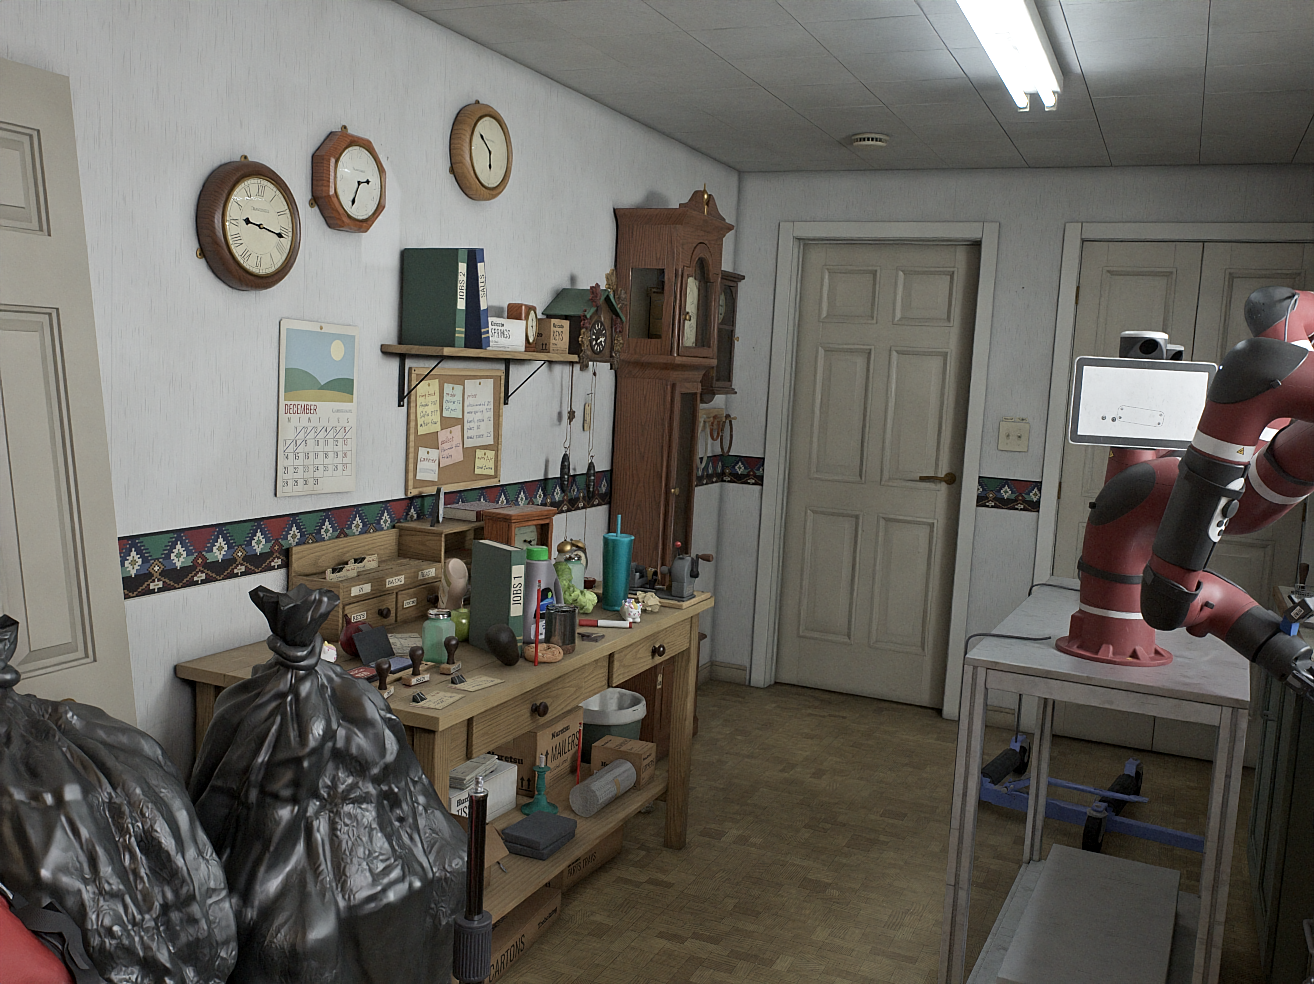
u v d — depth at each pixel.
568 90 3.709
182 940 1.540
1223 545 4.490
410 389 3.081
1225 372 1.773
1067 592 2.886
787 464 5.235
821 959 2.870
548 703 2.602
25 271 1.952
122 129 2.202
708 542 5.211
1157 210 4.480
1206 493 1.813
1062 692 2.097
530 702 2.526
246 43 2.463
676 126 4.218
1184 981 2.556
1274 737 2.998
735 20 2.885
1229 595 1.951
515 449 3.618
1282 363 1.729
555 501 3.883
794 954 2.887
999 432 4.774
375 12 2.828
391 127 2.924
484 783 3.084
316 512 2.803
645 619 3.092
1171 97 3.410
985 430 4.802
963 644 4.894
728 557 5.303
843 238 4.979
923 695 5.096
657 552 4.177
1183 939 2.752
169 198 2.317
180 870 1.534
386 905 1.794
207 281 2.426
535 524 3.145
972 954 2.935
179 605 2.439
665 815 3.475
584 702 3.973
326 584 2.675
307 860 1.770
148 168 2.264
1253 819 3.378
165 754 1.650
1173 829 3.843
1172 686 2.026
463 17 2.987
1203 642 2.395
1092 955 2.440
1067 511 4.698
